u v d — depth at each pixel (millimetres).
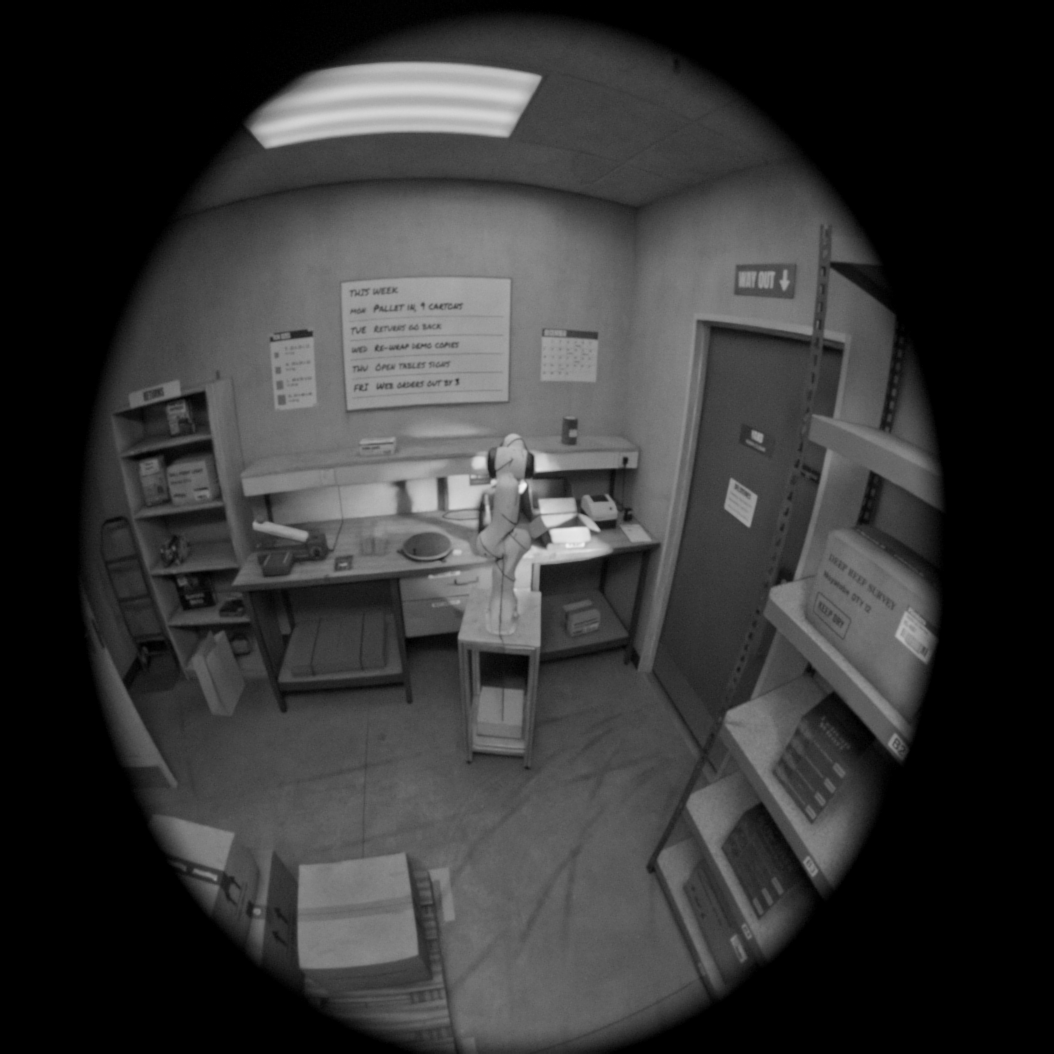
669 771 2065
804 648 823
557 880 1577
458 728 2336
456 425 2529
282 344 2047
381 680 2357
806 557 1322
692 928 1224
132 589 2256
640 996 1098
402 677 2385
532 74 925
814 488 1345
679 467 2177
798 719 1110
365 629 2564
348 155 1447
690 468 2180
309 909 997
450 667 2777
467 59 842
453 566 2115
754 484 1705
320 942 912
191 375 1922
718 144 1149
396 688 2573
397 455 2231
